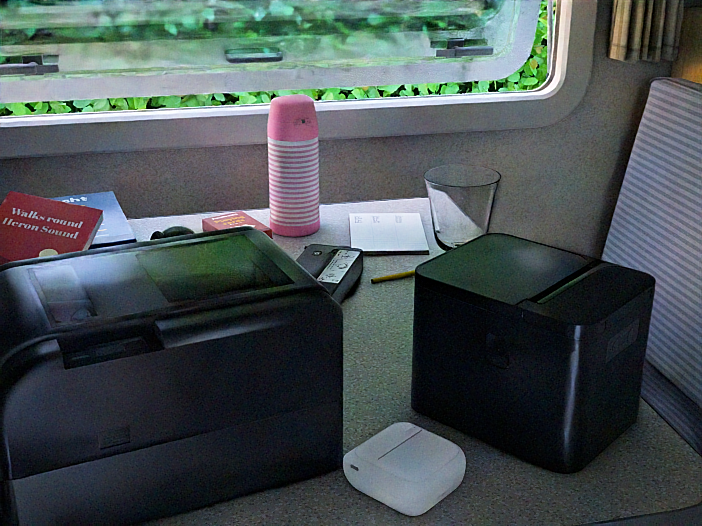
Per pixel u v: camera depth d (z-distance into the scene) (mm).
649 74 1650
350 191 1603
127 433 713
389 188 1617
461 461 783
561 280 835
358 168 1591
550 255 889
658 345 1473
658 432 874
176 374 713
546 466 812
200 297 750
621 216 1604
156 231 1221
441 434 870
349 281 1143
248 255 832
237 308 740
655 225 1509
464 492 789
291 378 759
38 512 703
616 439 863
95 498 720
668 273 1466
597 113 1655
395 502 757
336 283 1100
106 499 725
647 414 903
